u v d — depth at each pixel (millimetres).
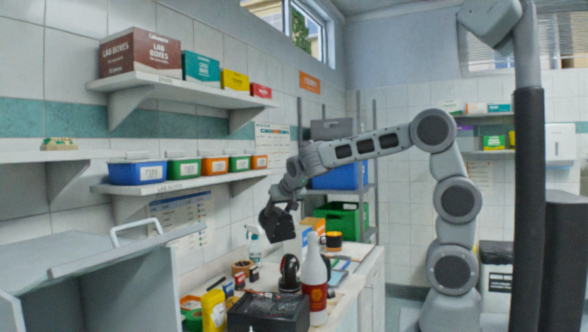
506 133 2704
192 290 1290
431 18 2905
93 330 790
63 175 777
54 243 674
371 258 1761
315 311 993
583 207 577
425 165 3002
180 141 1277
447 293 709
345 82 3279
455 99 2679
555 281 600
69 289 782
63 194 864
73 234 756
